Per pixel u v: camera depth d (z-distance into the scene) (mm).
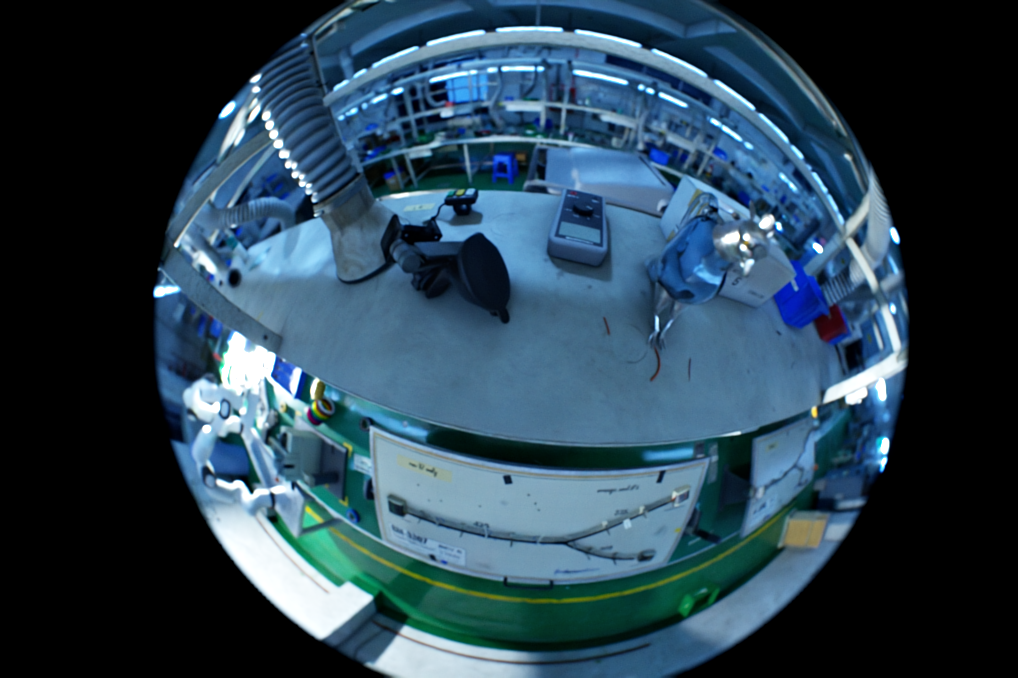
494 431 190
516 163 2676
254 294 260
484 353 226
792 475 307
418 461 408
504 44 101
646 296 269
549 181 822
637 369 223
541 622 523
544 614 583
